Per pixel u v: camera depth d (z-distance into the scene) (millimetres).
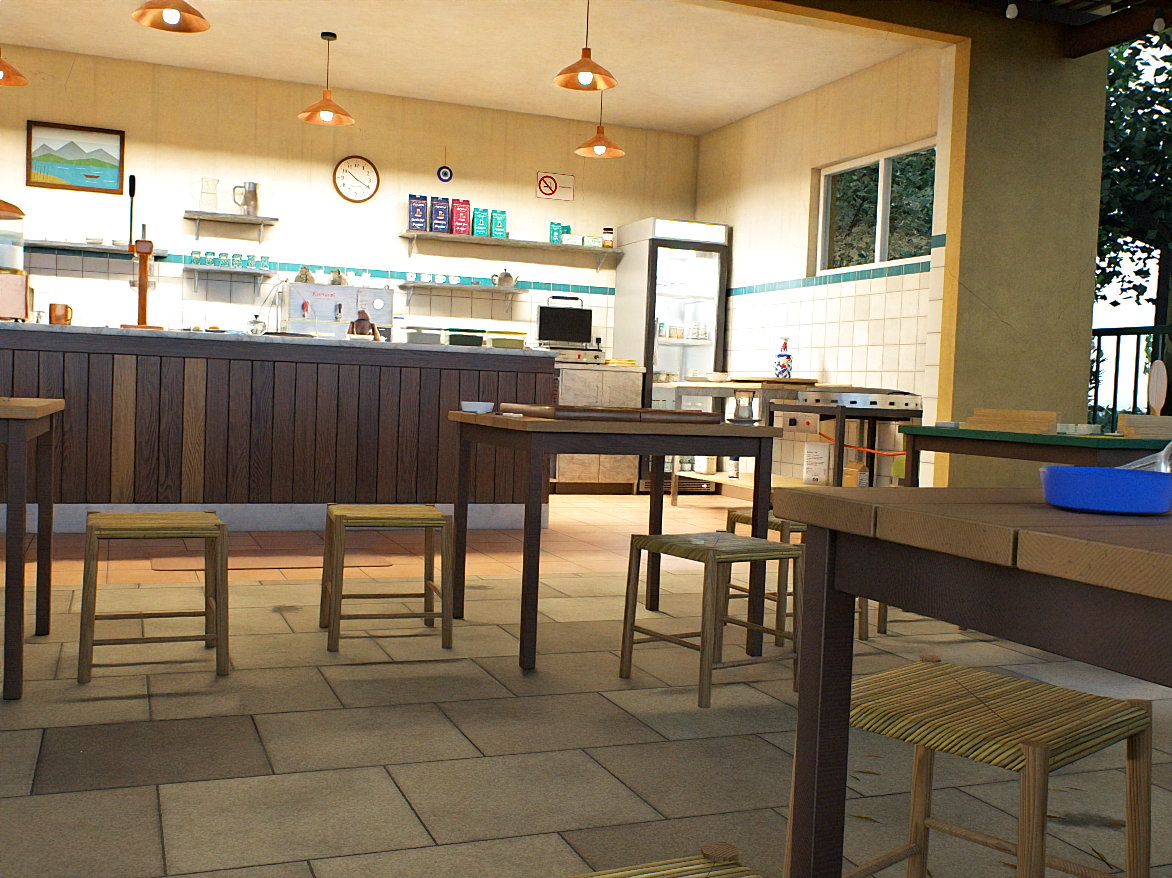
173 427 5298
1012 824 2008
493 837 1859
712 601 2678
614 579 4467
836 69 6957
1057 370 5445
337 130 7874
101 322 7389
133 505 5248
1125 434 3590
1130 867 1431
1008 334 5326
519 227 8392
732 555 2711
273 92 7705
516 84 7590
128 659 2921
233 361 5380
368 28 6514
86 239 7182
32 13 6483
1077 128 5412
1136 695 2960
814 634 1019
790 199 7649
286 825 1875
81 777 2059
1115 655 731
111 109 7344
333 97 7852
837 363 7110
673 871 876
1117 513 882
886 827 1971
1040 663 3288
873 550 959
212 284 7627
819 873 1020
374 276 8021
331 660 2994
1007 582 819
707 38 6453
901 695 1430
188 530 2764
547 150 8440
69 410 5132
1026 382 5380
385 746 2303
